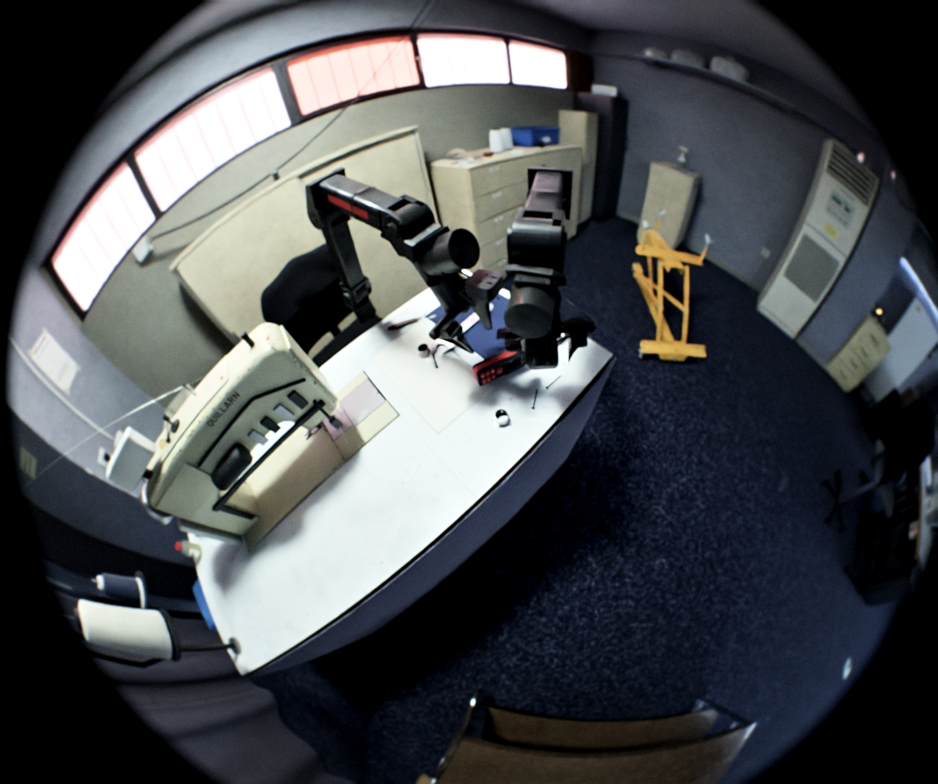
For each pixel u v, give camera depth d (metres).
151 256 0.517
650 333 1.616
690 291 1.825
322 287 0.987
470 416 0.554
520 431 0.524
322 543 0.432
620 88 1.356
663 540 0.970
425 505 0.465
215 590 0.343
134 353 0.623
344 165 0.937
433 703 0.660
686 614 0.739
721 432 1.185
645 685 0.579
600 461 1.229
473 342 0.657
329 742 0.412
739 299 1.747
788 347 1.404
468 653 0.814
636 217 2.470
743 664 0.432
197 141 0.398
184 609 0.532
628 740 0.335
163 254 0.574
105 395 0.410
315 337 1.180
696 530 0.952
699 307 1.717
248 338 0.310
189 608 0.565
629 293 1.845
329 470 0.513
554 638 0.818
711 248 1.994
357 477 0.505
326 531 0.445
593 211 2.469
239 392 0.306
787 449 1.010
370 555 0.419
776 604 0.554
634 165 2.006
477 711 0.521
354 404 0.597
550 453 0.701
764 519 0.858
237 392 0.303
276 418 0.383
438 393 0.591
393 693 0.685
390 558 0.415
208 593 0.333
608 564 0.966
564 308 1.805
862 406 0.871
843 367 0.973
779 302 1.408
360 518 0.458
